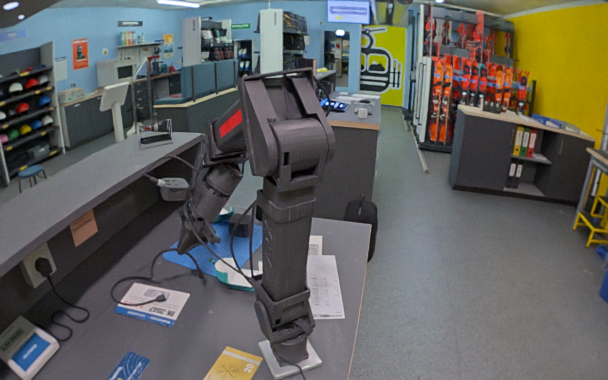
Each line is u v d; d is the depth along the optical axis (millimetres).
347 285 740
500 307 1755
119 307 637
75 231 747
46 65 4097
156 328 597
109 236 888
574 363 1209
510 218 2807
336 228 970
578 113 3001
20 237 433
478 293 1901
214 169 620
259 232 943
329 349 571
